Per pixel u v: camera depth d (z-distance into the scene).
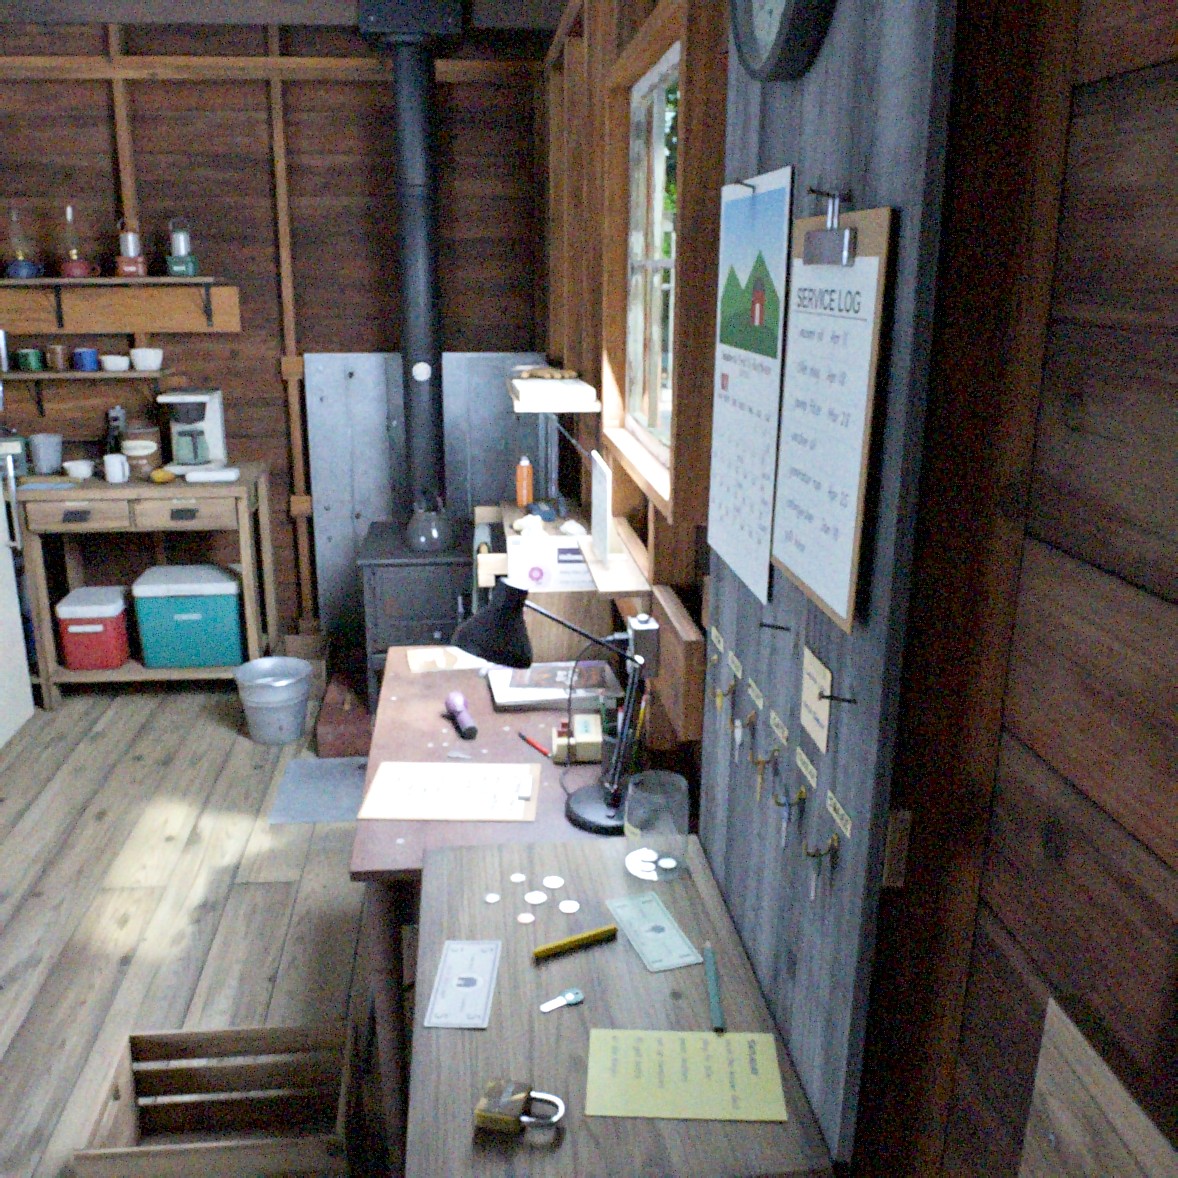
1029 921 0.872
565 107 3.566
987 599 0.877
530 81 4.363
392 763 2.133
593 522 2.450
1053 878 0.835
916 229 0.754
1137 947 0.726
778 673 1.125
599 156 3.045
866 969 0.917
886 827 0.880
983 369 0.823
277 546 4.866
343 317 4.625
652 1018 1.165
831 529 0.899
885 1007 0.978
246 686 3.966
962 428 0.835
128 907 2.995
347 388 4.583
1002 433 0.839
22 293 4.372
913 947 0.963
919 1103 1.014
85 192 4.375
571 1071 1.085
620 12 2.391
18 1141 2.162
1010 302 0.811
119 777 3.767
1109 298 0.742
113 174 4.369
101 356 4.558
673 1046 1.121
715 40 1.682
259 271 4.536
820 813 0.998
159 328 4.471
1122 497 0.733
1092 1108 0.587
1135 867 0.728
